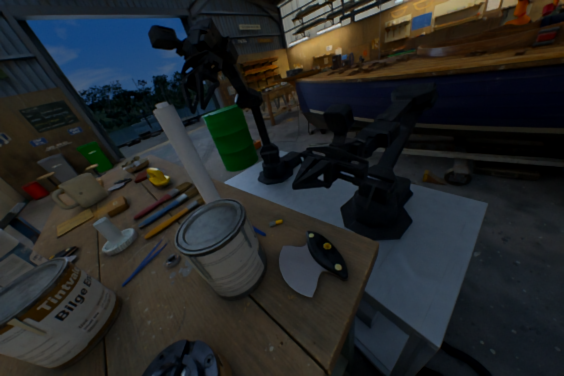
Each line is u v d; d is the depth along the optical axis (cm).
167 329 25.8
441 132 126.7
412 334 33.6
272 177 93.2
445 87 97.5
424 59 115.1
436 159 169.8
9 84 398.7
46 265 26.4
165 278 34.0
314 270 27.0
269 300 25.9
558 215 96.5
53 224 70.9
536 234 91.6
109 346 25.6
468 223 46.7
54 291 22.6
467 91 91.7
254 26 853.3
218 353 19.7
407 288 38.1
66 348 23.4
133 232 47.6
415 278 39.3
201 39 38.8
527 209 104.4
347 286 24.9
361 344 65.1
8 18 369.2
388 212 48.9
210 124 232.3
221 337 23.4
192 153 40.2
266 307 25.2
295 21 867.4
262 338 22.2
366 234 51.4
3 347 19.7
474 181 134.2
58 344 22.8
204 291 29.7
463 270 38.0
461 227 46.4
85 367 23.9
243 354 21.3
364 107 152.7
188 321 26.1
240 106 70.7
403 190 56.7
